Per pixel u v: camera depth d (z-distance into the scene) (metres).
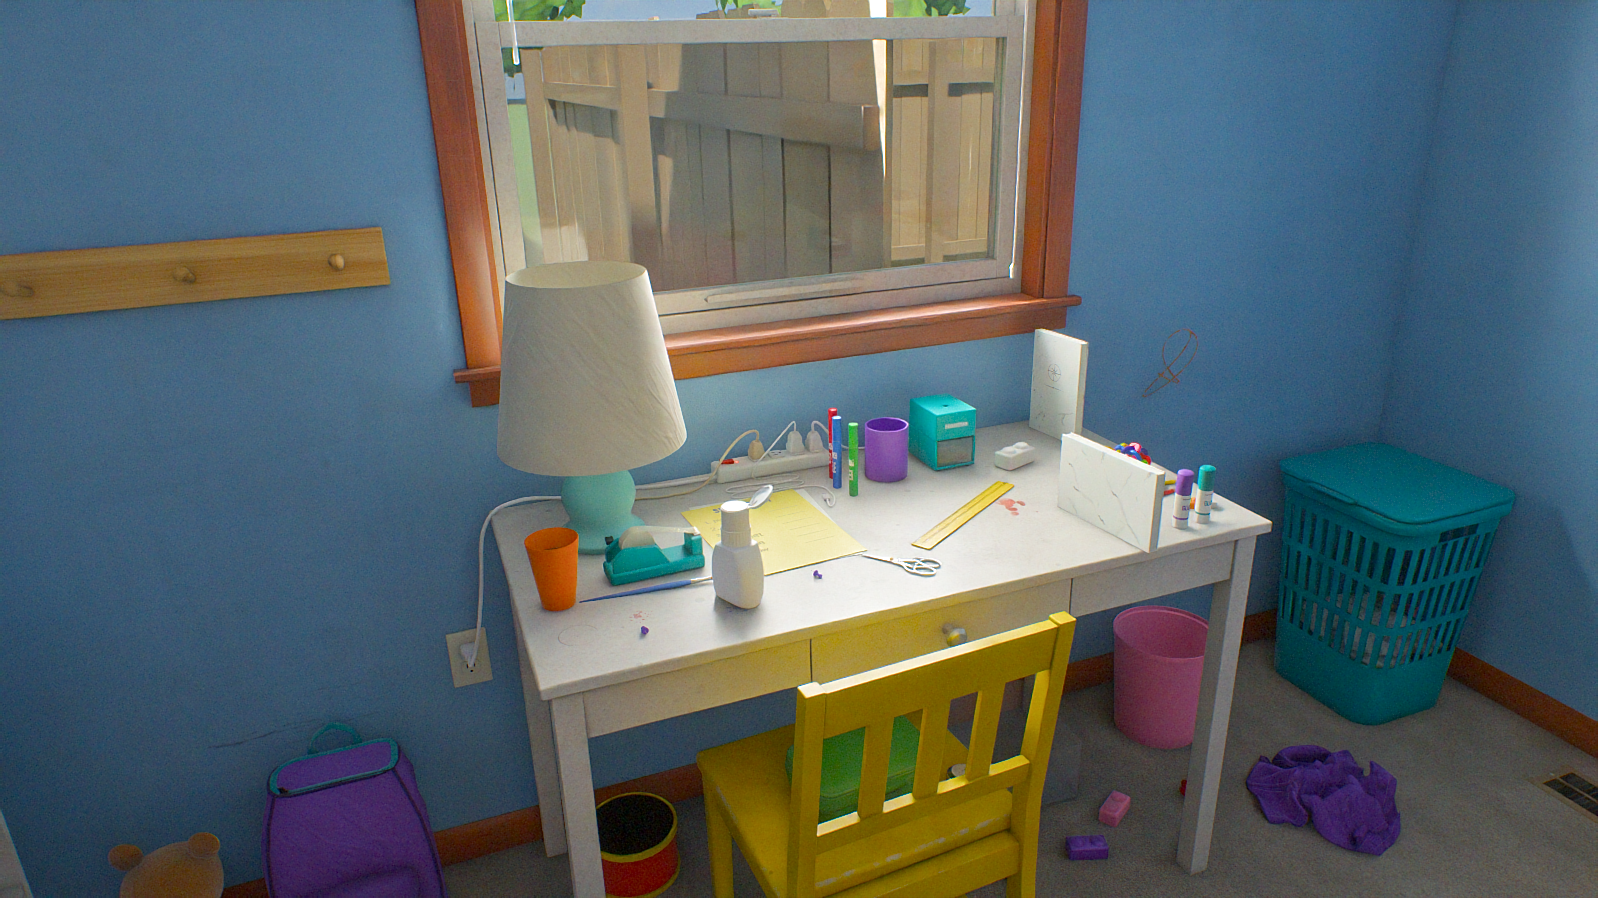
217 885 1.677
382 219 1.606
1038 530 1.681
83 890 1.772
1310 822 2.070
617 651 1.367
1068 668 2.480
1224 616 1.753
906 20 1.887
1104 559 1.581
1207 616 2.615
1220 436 2.428
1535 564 2.301
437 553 1.812
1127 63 2.010
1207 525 1.684
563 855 2.033
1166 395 2.324
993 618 1.559
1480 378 2.355
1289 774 2.104
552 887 1.955
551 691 1.295
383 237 1.615
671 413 1.582
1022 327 2.108
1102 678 2.532
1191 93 2.088
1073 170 2.030
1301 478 2.345
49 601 1.605
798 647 1.441
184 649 1.705
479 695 1.931
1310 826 2.060
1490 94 2.238
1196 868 1.946
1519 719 2.367
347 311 1.630
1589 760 2.227
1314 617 2.450
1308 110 2.213
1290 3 2.106
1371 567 2.587
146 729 1.724
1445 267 2.394
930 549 1.624
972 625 1.548
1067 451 1.718
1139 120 2.062
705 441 1.935
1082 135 2.025
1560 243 2.150
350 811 1.701
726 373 1.900
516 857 2.031
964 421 1.910
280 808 1.669
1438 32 2.277
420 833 1.762
